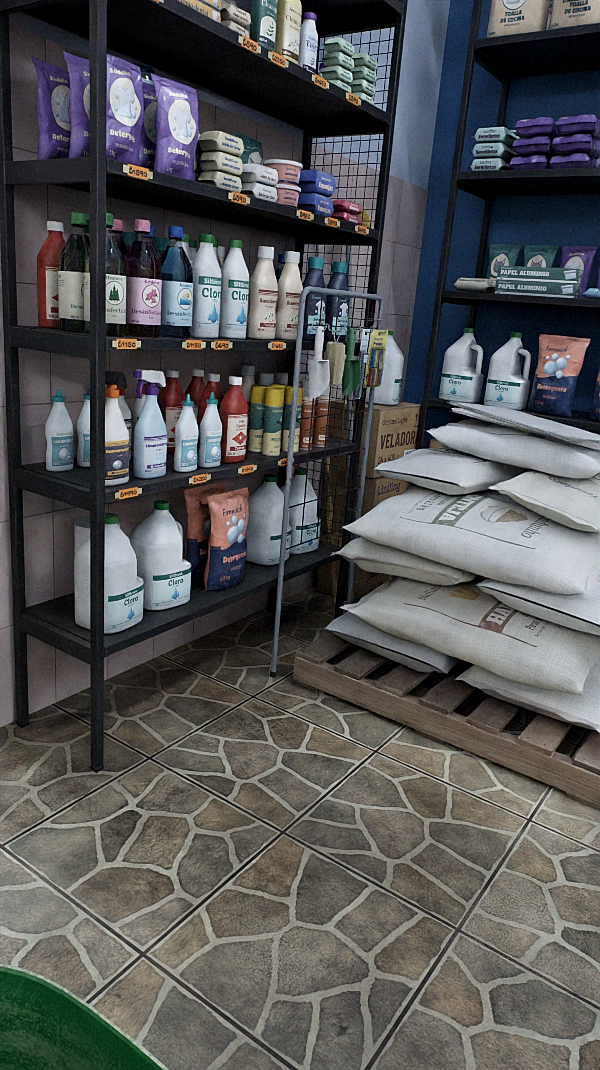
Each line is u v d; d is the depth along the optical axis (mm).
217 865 1647
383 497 3081
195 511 2236
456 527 2113
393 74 2309
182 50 1889
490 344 3331
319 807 1867
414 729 2256
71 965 1374
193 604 2151
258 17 1832
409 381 3594
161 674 2455
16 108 1711
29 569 2043
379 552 2356
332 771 2017
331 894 1593
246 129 2332
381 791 1950
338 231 2519
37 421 1953
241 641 2742
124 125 1576
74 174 1552
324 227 2474
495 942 1505
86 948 1412
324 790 1934
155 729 2142
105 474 1766
